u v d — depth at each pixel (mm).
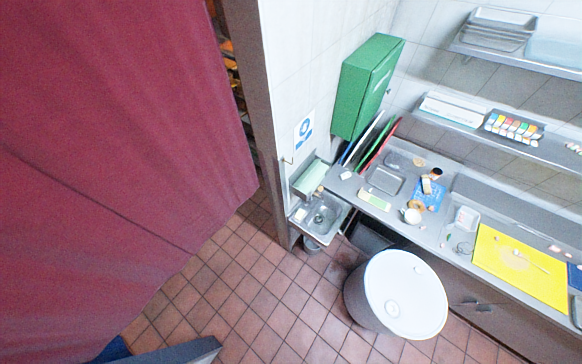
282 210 1227
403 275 1246
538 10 825
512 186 1341
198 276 1939
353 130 1066
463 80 1121
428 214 1311
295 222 1310
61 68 339
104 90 393
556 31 833
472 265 1132
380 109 1537
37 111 341
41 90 332
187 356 1150
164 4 406
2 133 319
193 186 708
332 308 1765
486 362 1543
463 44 860
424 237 1228
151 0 387
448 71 1134
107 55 374
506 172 1306
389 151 1603
